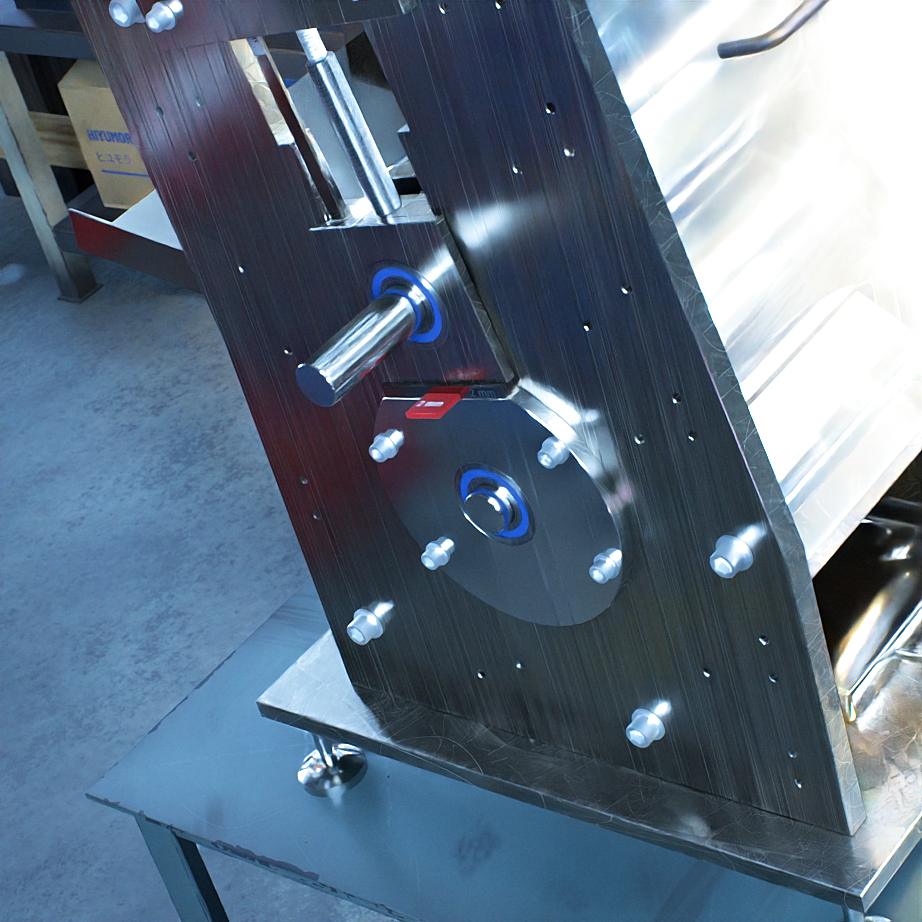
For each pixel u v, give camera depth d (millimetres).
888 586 1741
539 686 1665
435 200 1431
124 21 1491
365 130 1452
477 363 1483
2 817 2973
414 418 1549
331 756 1862
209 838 1853
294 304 1579
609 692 1618
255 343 1632
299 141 1479
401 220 1453
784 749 1536
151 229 1773
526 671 1664
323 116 1865
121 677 3150
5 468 3678
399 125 1842
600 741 1658
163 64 1515
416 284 1475
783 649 1478
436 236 1436
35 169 3951
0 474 3667
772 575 1444
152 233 1768
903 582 1740
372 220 1474
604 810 1629
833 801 1537
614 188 1333
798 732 1517
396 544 1670
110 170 3940
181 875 1969
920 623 1682
